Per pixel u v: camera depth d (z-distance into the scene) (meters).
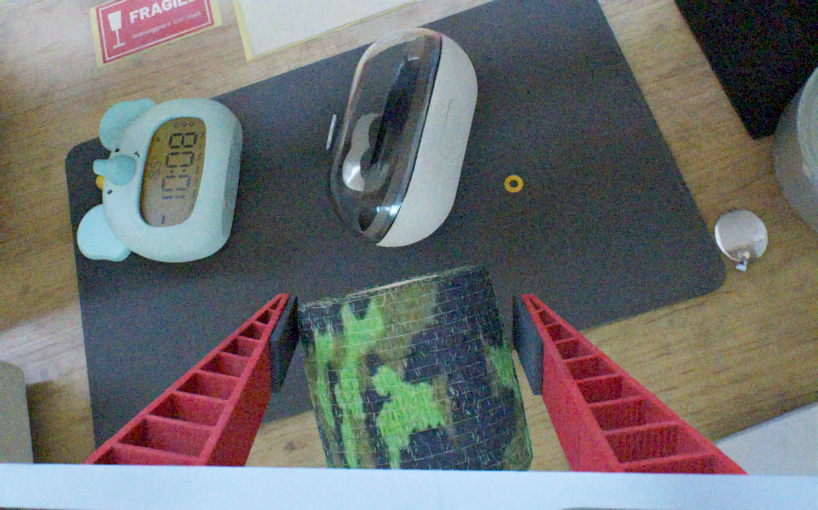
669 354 0.463
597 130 0.521
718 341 0.460
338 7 0.606
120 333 0.544
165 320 0.540
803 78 0.501
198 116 0.540
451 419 0.168
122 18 0.651
